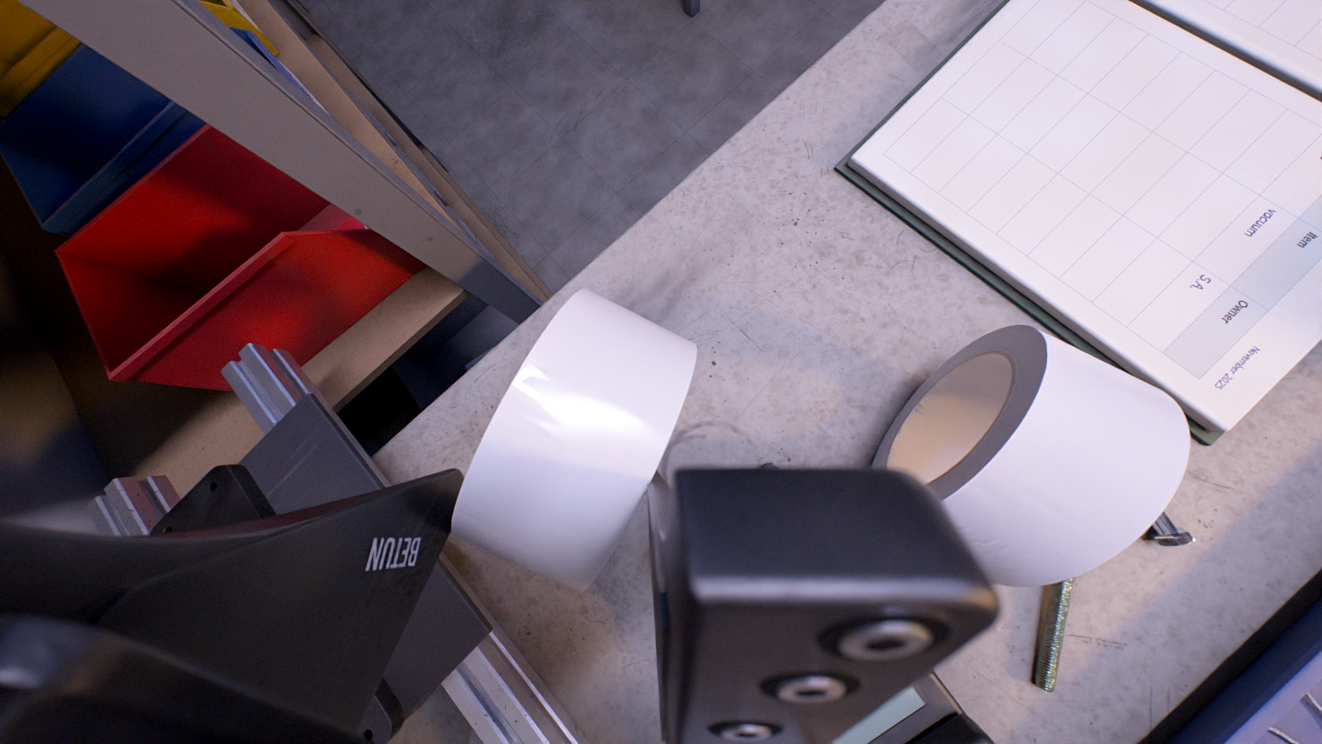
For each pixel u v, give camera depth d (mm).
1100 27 256
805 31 1351
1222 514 218
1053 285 237
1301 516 213
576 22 1493
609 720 246
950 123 260
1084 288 234
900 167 261
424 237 309
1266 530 214
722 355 271
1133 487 137
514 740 229
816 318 266
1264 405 223
